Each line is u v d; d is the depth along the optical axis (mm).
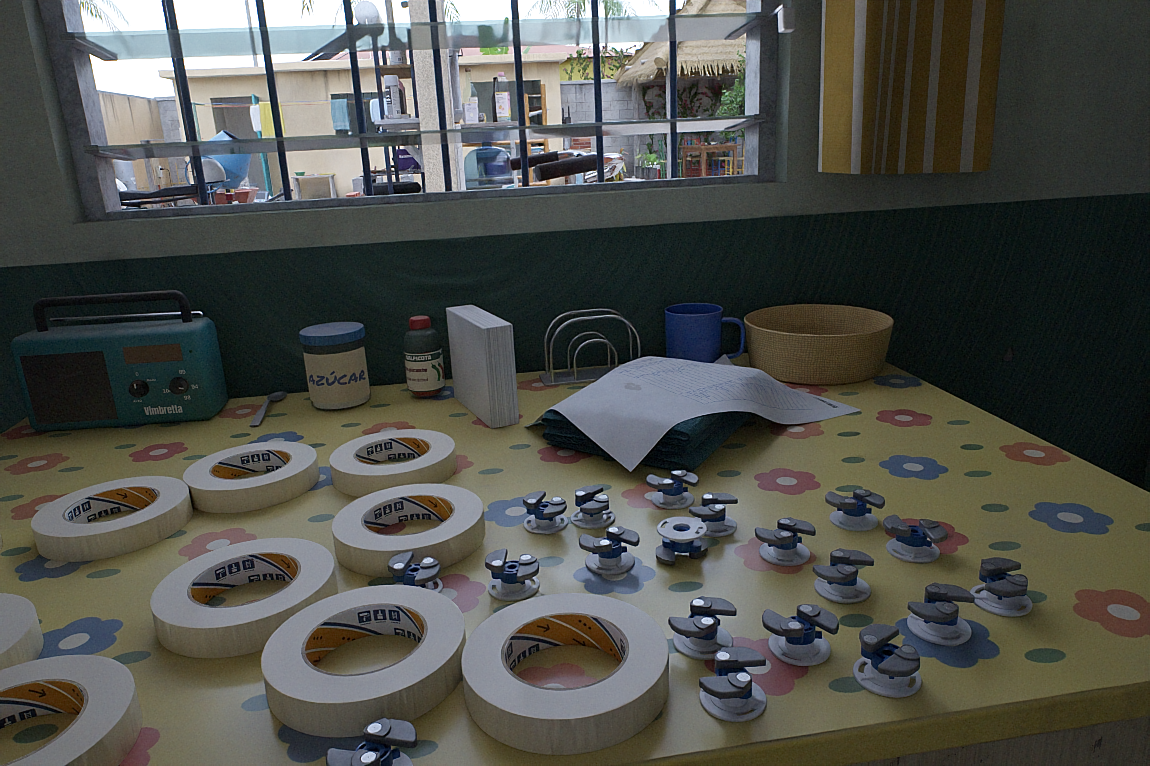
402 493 749
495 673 490
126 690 491
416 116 5083
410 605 567
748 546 673
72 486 865
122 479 814
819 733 464
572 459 872
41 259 1088
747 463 839
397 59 5070
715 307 1164
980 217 1282
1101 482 757
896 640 542
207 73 14349
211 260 1122
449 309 1054
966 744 480
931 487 764
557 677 522
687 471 826
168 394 1036
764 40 1198
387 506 735
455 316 1031
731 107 13776
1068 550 643
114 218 1129
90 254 1096
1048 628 547
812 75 1178
